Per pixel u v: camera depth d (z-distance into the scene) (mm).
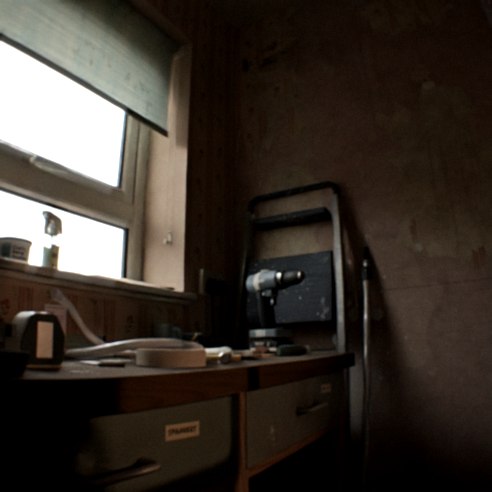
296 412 803
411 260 1330
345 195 1501
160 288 1231
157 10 1428
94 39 1233
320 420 912
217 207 1629
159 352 557
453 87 1352
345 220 1482
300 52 1738
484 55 1301
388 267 1367
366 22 1592
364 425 1168
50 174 1189
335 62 1634
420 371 1239
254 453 642
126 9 1347
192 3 1657
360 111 1533
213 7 1818
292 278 1119
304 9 1778
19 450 301
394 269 1355
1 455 282
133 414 434
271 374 672
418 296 1294
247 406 645
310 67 1694
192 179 1504
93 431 381
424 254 1311
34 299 881
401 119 1440
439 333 1234
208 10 1774
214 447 552
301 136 1649
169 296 1270
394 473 1198
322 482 1315
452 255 1261
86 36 1201
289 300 1419
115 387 385
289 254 1573
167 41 1550
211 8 1802
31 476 302
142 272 1491
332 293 1354
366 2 1610
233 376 573
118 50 1335
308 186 1551
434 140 1361
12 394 286
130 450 419
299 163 1629
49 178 1185
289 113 1699
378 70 1524
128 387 400
